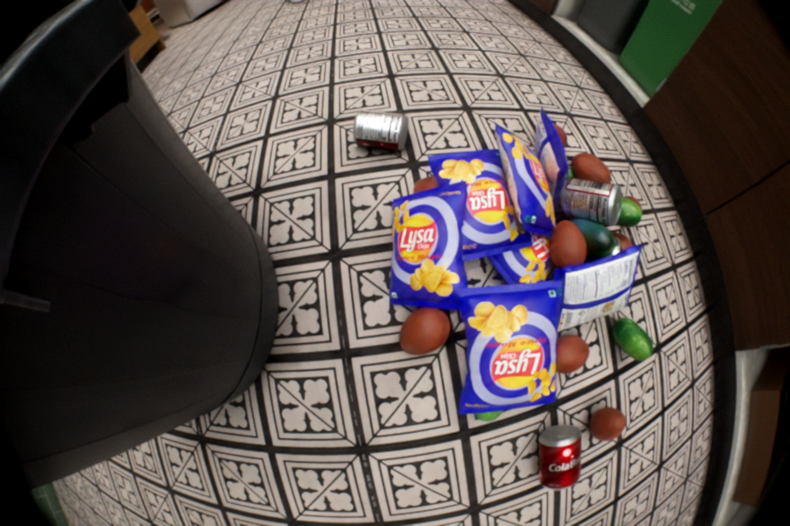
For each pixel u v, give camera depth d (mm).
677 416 267
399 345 347
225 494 246
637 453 257
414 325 300
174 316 133
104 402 64
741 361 192
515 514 246
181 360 141
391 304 365
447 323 303
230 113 513
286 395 319
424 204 322
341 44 606
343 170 440
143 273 104
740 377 183
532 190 286
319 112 494
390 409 317
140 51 643
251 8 871
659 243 399
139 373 96
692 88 247
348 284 374
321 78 541
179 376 139
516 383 240
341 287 373
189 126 511
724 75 146
